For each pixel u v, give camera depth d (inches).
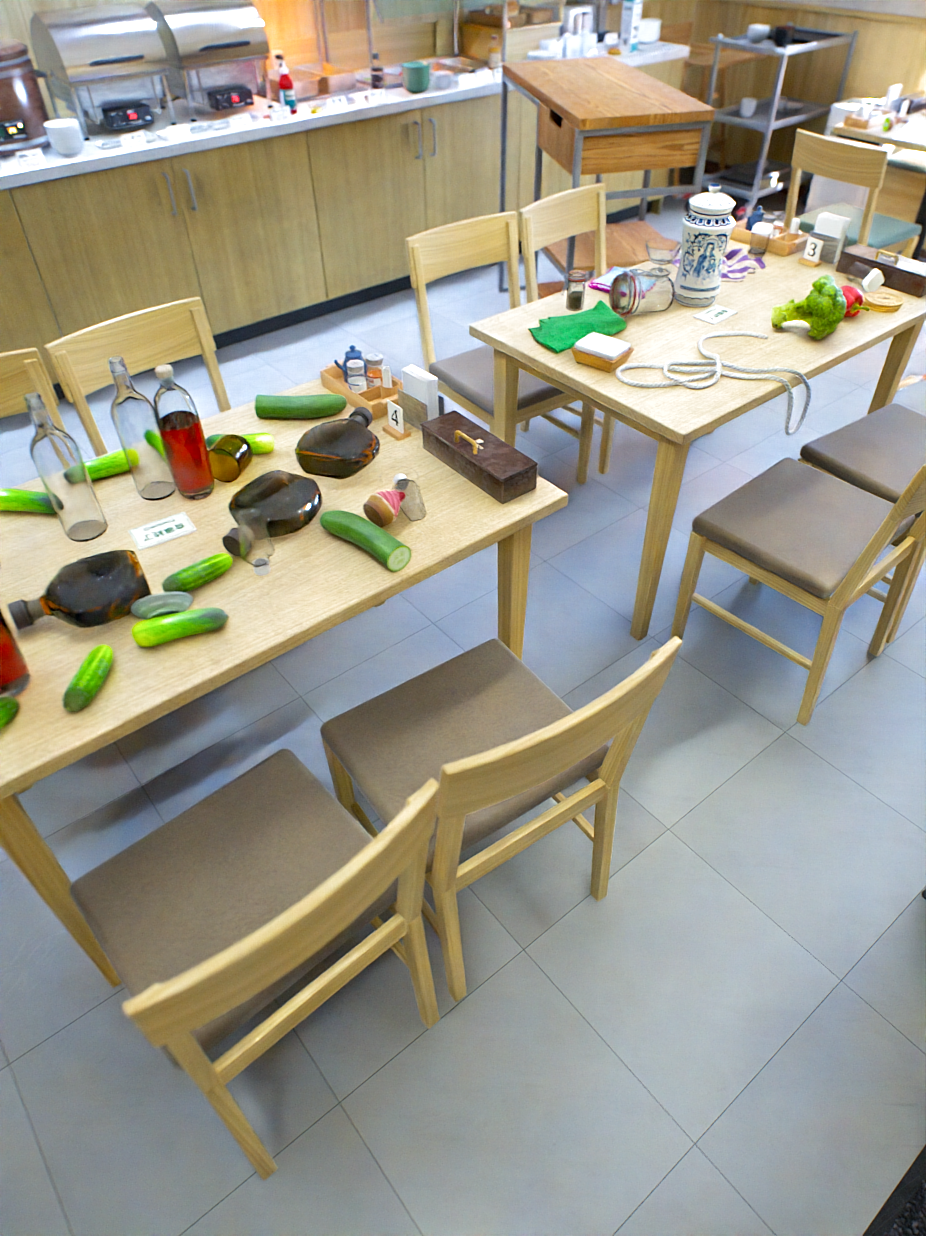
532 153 164.63
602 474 116.88
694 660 90.06
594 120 110.10
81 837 74.80
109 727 47.69
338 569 57.88
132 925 50.43
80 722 47.98
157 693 49.56
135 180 121.91
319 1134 57.28
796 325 86.14
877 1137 56.73
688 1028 62.10
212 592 56.25
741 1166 55.59
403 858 42.01
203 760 80.97
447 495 64.33
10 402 78.42
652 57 169.82
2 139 114.35
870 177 126.56
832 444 89.63
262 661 52.62
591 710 44.07
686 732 82.78
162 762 80.85
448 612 96.20
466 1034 61.98
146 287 131.08
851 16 179.70
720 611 84.80
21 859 51.25
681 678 88.14
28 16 125.41
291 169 135.72
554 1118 57.82
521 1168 55.66
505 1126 57.50
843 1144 56.45
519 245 179.16
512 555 67.38
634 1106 58.31
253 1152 52.28
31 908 69.82
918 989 64.00
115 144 119.72
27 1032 62.48
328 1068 60.37
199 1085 43.79
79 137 115.23
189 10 124.61
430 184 153.70
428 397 69.03
